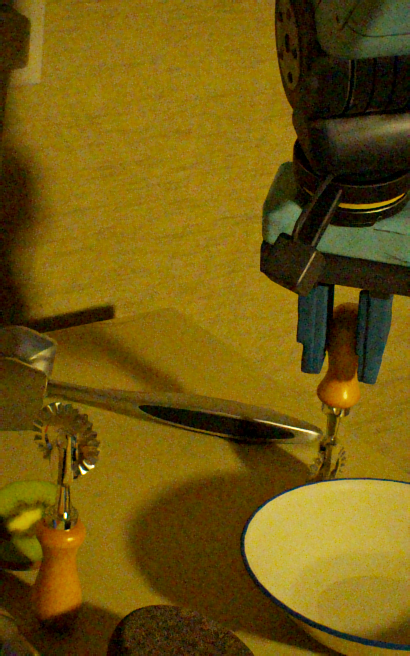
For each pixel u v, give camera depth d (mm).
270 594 891
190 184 1399
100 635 920
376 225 915
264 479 1091
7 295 1336
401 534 1004
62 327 1382
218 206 1426
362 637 931
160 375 1212
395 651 869
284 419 1131
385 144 881
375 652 878
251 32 1370
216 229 1436
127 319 1292
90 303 1389
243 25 1362
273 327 1524
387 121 879
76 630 922
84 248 1362
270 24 1378
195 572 986
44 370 1148
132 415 1153
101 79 1303
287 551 973
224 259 1455
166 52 1328
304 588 964
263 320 1513
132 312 1419
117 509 1041
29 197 1309
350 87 846
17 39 1204
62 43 1269
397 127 880
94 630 924
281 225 930
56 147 1305
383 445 1683
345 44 784
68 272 1362
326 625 939
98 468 1084
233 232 1448
